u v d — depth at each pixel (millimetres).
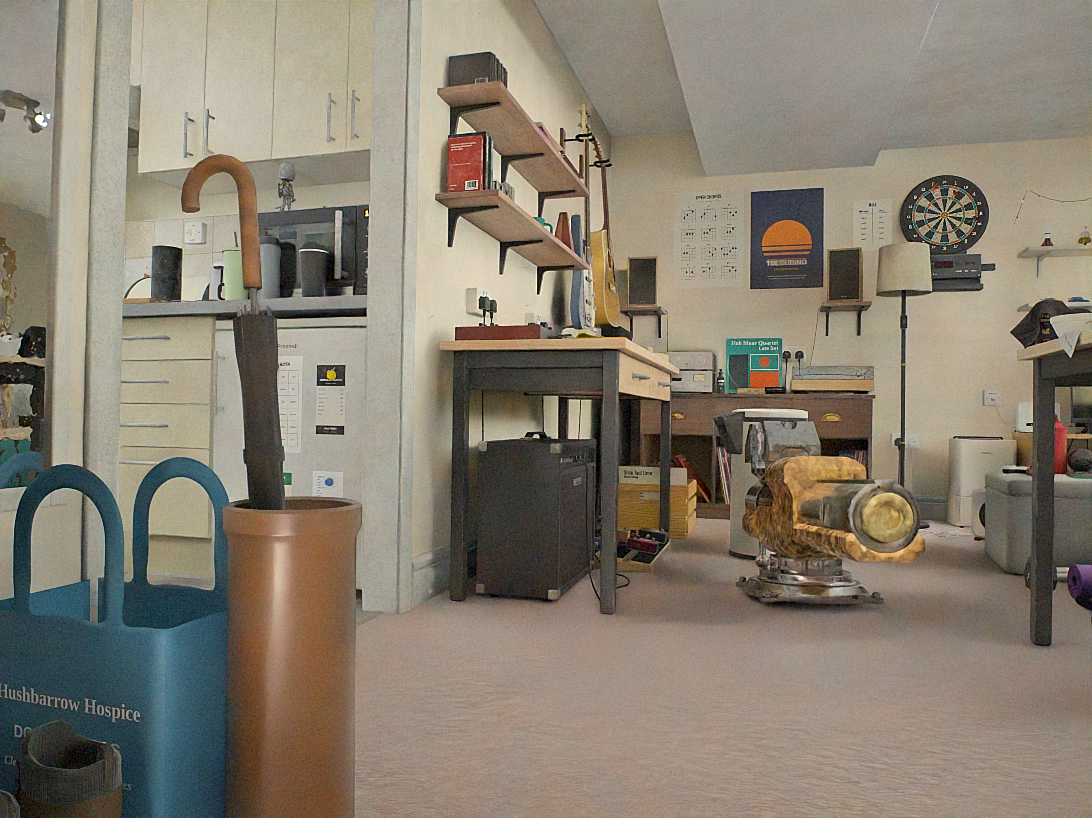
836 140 4080
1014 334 1961
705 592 2483
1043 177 4220
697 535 3701
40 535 1094
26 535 965
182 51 2858
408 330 2186
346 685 957
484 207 2440
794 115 3756
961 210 4306
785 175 4614
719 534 3744
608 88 4190
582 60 3862
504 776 1189
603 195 4098
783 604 2333
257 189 3111
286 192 2598
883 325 4446
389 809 1081
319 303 2327
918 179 4404
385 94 2198
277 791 900
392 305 2180
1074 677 1667
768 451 2536
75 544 1151
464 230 2609
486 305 2635
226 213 3179
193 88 2840
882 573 2820
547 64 3538
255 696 904
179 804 919
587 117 3727
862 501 1810
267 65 2749
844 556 1874
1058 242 4195
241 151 2773
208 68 2822
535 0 3302
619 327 4385
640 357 2478
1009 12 2911
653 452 4780
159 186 3280
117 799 813
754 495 2730
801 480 2228
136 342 2571
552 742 1318
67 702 942
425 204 2314
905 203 4389
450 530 2522
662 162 4825
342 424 2320
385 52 2200
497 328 2328
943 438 4346
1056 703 1512
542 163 3027
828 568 2302
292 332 2375
